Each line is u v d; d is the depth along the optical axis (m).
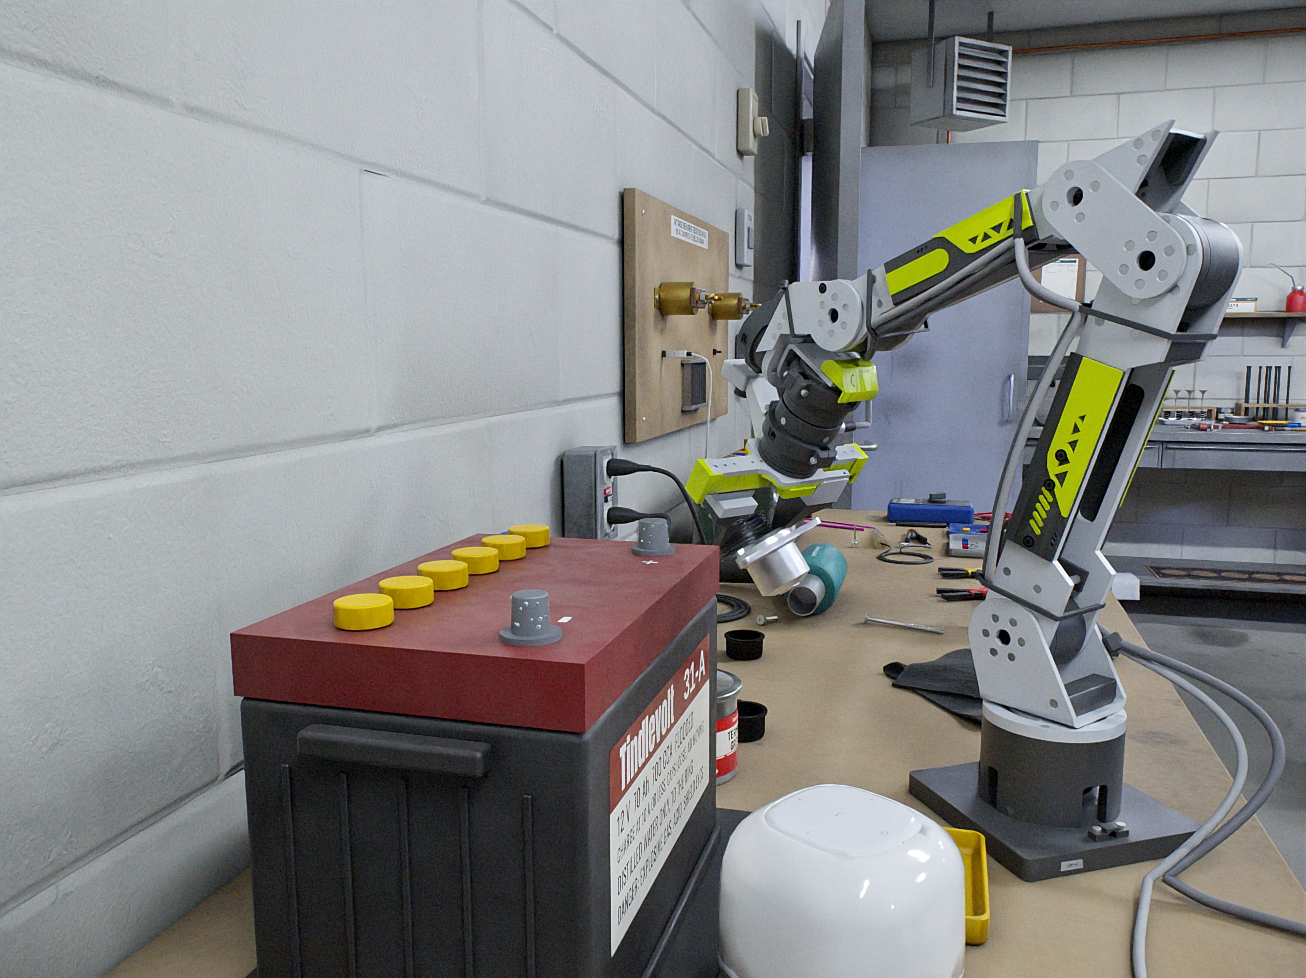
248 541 0.668
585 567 0.609
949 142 5.016
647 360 1.445
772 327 0.857
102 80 0.540
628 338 1.395
